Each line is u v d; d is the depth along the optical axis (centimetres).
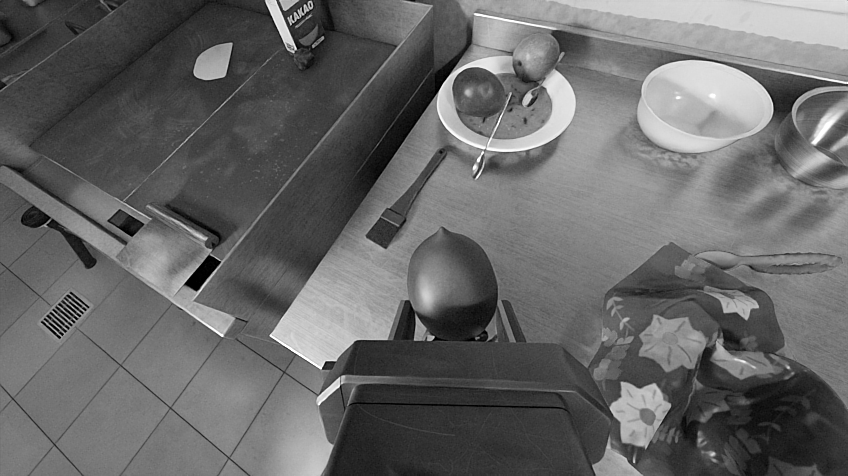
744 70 47.7
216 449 113.8
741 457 28.4
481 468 9.1
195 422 118.6
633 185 46.9
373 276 45.1
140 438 118.3
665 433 31.1
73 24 80.4
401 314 18.8
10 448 121.9
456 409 11.0
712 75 47.2
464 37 66.9
